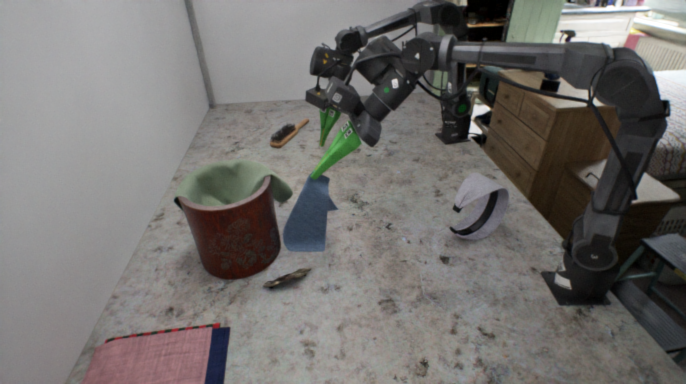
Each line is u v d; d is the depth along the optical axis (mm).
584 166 1743
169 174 999
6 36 487
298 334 608
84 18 666
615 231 551
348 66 974
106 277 669
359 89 1530
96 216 654
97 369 551
